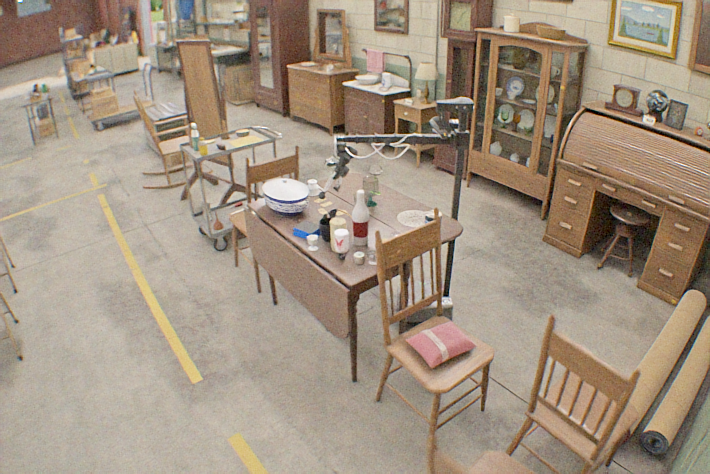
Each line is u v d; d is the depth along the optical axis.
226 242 3.604
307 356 2.606
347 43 5.880
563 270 3.353
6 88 13.357
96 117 6.789
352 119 5.829
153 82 10.546
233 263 3.458
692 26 2.729
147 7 15.055
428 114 4.934
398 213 2.585
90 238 3.766
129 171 5.193
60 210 4.276
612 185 3.075
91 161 5.578
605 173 3.095
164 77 11.080
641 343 2.587
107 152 5.874
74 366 2.393
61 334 2.632
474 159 4.499
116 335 2.677
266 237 2.535
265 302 3.046
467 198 4.466
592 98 3.672
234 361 2.548
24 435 1.877
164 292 3.109
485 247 3.664
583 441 1.544
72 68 9.308
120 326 2.757
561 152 3.327
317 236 2.232
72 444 1.897
